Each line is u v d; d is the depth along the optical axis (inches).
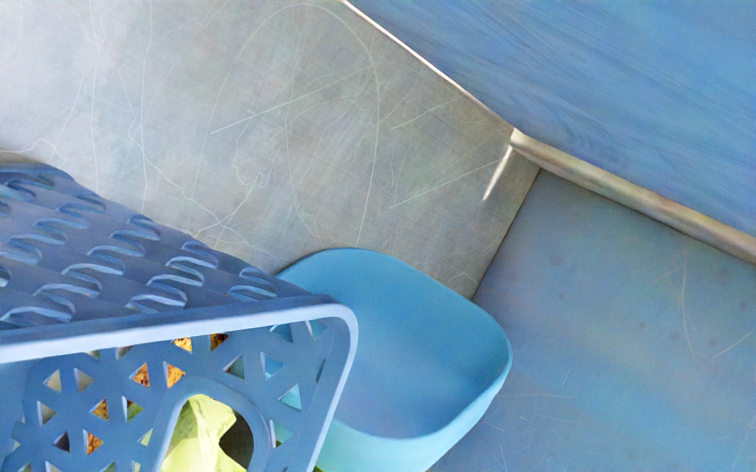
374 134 22.73
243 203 20.66
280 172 21.07
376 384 22.89
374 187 23.46
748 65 11.24
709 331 26.24
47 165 16.92
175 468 18.72
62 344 11.57
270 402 16.26
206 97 18.91
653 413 26.43
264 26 19.23
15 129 16.37
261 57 19.48
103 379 17.50
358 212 23.40
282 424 16.20
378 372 23.10
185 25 17.94
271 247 21.77
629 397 26.70
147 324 12.50
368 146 22.74
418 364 23.20
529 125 24.17
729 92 12.70
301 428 16.08
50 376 17.96
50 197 15.70
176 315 12.98
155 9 17.37
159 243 15.20
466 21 16.24
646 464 26.31
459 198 26.09
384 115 22.72
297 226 22.10
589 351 27.22
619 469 26.53
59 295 12.68
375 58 21.77
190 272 14.72
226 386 16.53
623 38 12.67
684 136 16.64
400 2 17.36
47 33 16.11
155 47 17.67
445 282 27.17
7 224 14.23
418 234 25.43
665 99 14.75
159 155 18.65
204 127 19.15
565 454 27.06
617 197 26.20
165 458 18.70
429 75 23.29
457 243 26.84
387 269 23.14
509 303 28.17
